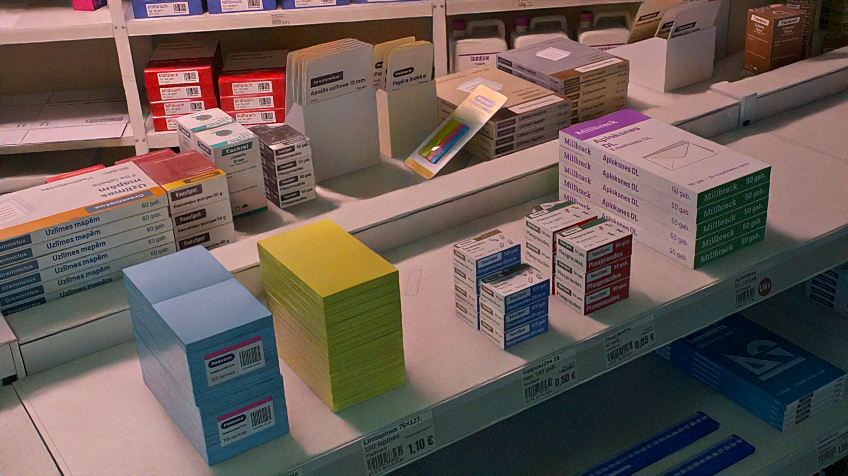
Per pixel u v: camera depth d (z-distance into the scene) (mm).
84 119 3699
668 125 1274
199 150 1302
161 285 934
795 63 1595
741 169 1157
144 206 1114
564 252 1079
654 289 1122
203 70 3505
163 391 962
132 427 957
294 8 3436
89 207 1101
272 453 915
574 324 1070
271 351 896
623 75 1543
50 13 3521
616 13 3589
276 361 903
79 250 1092
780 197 1295
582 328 1063
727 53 1757
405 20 3970
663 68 1608
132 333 1084
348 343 938
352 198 1350
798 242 1196
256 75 3572
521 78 1558
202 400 877
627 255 1082
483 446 1302
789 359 1362
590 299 1079
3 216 1092
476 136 1431
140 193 1125
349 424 945
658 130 1262
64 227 1075
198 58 3592
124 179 1158
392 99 1419
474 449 1298
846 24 1820
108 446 935
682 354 1412
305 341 969
